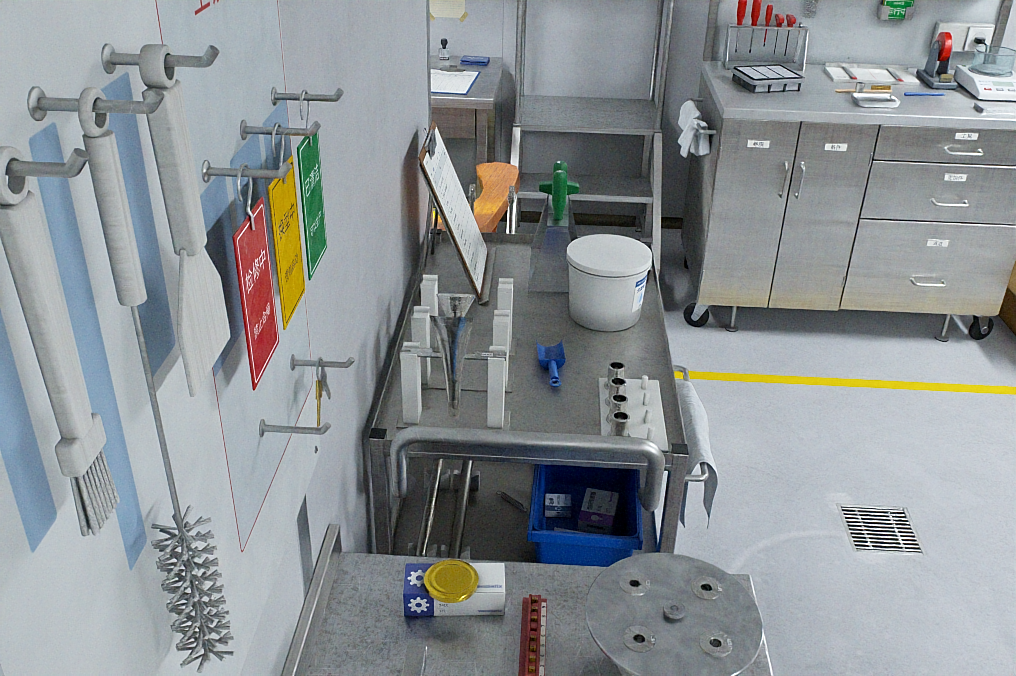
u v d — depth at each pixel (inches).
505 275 81.22
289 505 41.42
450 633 48.04
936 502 109.34
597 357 70.20
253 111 33.84
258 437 36.34
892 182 127.51
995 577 99.20
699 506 107.93
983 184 126.92
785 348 138.07
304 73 42.54
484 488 77.38
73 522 21.99
